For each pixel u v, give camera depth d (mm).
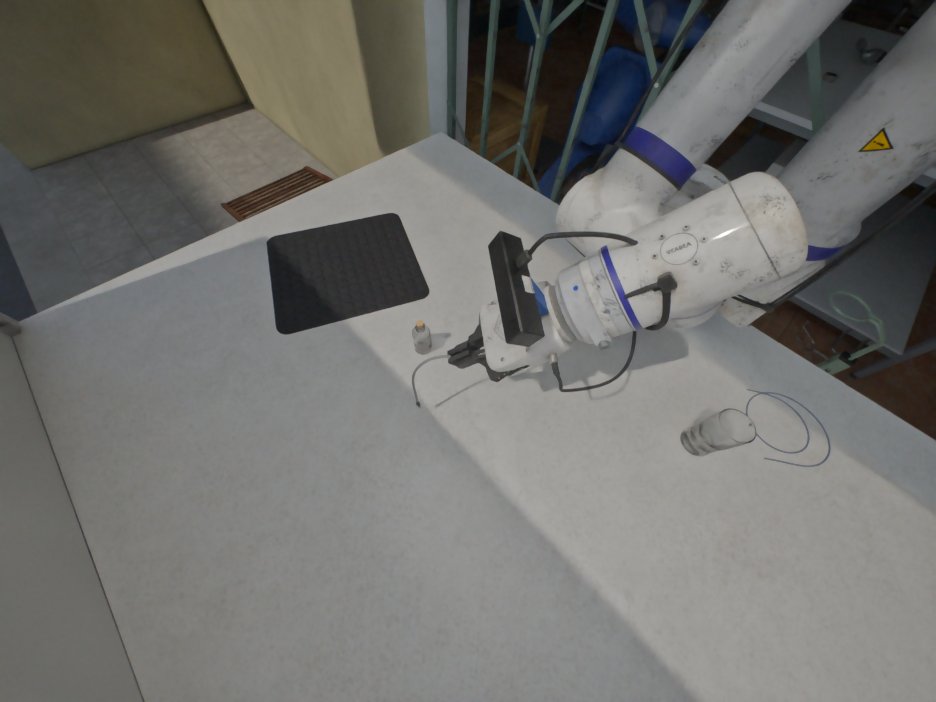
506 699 466
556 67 3326
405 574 535
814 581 553
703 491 618
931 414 1561
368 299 806
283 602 510
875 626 526
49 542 490
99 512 560
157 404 658
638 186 413
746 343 791
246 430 639
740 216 266
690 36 1201
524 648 495
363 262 866
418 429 654
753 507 607
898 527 600
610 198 432
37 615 417
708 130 372
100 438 621
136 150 2341
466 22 1143
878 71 387
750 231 263
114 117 2286
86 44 2019
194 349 722
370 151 1762
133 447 615
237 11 1924
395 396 687
